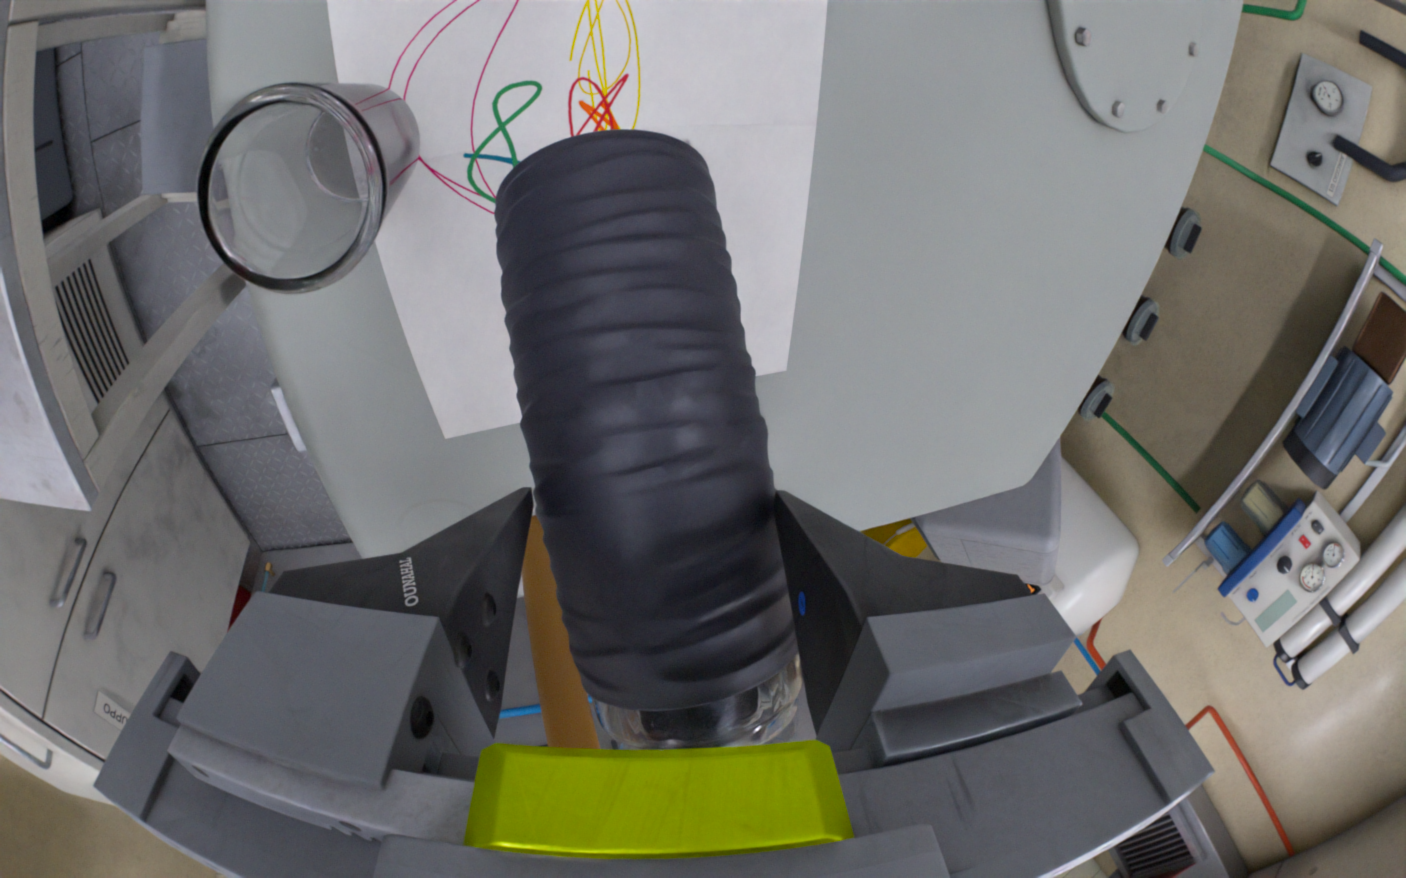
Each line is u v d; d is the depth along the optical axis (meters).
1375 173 0.367
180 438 0.809
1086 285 0.364
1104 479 1.366
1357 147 0.380
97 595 0.448
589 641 0.121
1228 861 0.644
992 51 0.203
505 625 0.098
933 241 0.282
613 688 0.117
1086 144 0.262
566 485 0.117
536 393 0.121
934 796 0.055
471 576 0.080
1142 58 0.207
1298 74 0.461
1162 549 1.159
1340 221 0.511
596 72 0.169
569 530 0.119
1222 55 0.223
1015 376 0.413
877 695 0.066
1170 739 0.054
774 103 0.200
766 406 0.329
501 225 0.129
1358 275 0.499
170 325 0.260
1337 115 0.405
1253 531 0.865
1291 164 0.588
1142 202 0.318
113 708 0.401
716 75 0.184
